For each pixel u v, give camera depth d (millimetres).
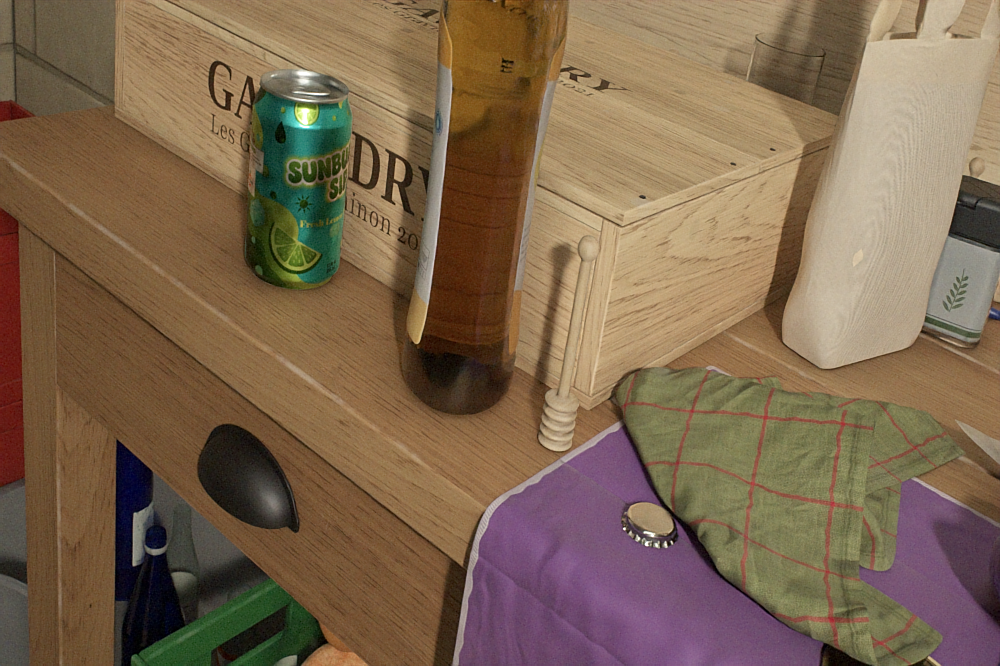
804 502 597
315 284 761
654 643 526
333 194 740
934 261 805
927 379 806
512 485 608
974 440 699
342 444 656
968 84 745
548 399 636
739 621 542
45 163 863
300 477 736
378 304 760
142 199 838
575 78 864
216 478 756
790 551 572
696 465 612
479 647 600
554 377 700
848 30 992
